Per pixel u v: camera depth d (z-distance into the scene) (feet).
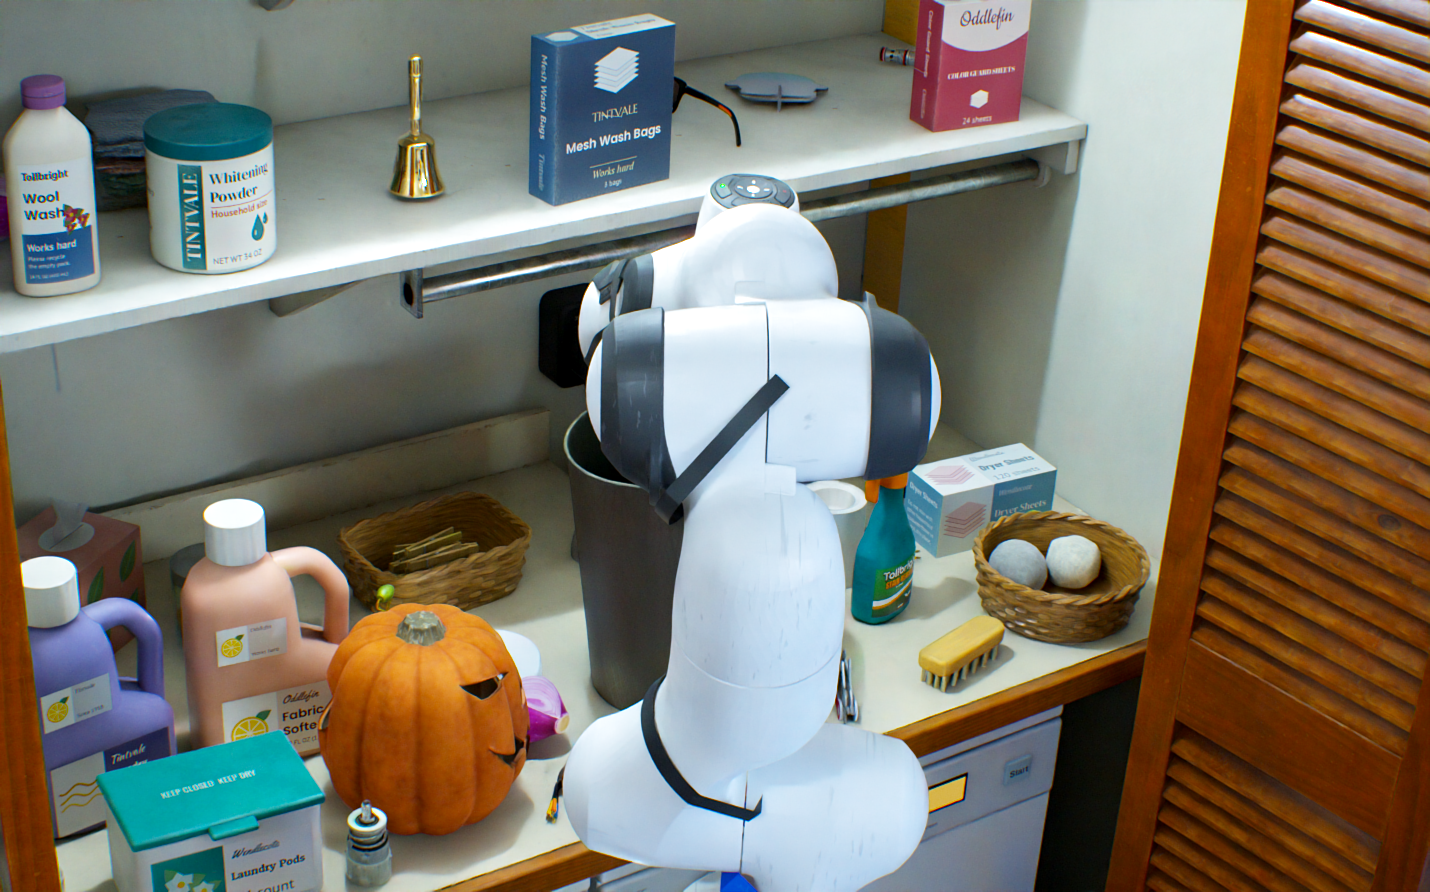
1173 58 8.018
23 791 3.900
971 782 7.957
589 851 6.913
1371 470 6.713
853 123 8.329
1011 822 8.217
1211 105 7.911
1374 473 6.758
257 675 7.033
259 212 6.805
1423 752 6.815
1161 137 8.165
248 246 6.815
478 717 6.712
